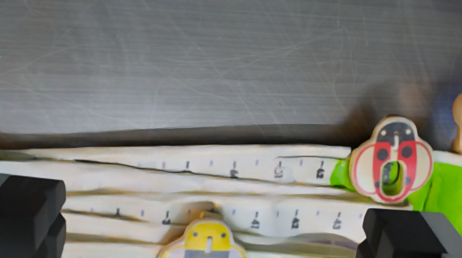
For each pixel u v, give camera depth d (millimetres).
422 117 312
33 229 86
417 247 89
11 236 86
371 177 285
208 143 277
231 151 269
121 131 262
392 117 281
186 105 269
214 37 265
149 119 265
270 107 283
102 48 251
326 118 294
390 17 291
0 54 239
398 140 284
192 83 267
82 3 244
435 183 297
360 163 282
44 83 247
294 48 279
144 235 263
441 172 299
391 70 299
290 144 278
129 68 257
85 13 245
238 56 271
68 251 253
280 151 276
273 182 281
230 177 274
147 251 263
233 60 271
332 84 290
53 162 246
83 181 252
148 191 261
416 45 300
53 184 96
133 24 253
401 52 298
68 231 255
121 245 259
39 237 89
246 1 266
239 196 275
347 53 289
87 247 254
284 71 280
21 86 244
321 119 293
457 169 294
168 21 257
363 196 296
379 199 289
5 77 242
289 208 287
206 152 266
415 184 292
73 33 246
